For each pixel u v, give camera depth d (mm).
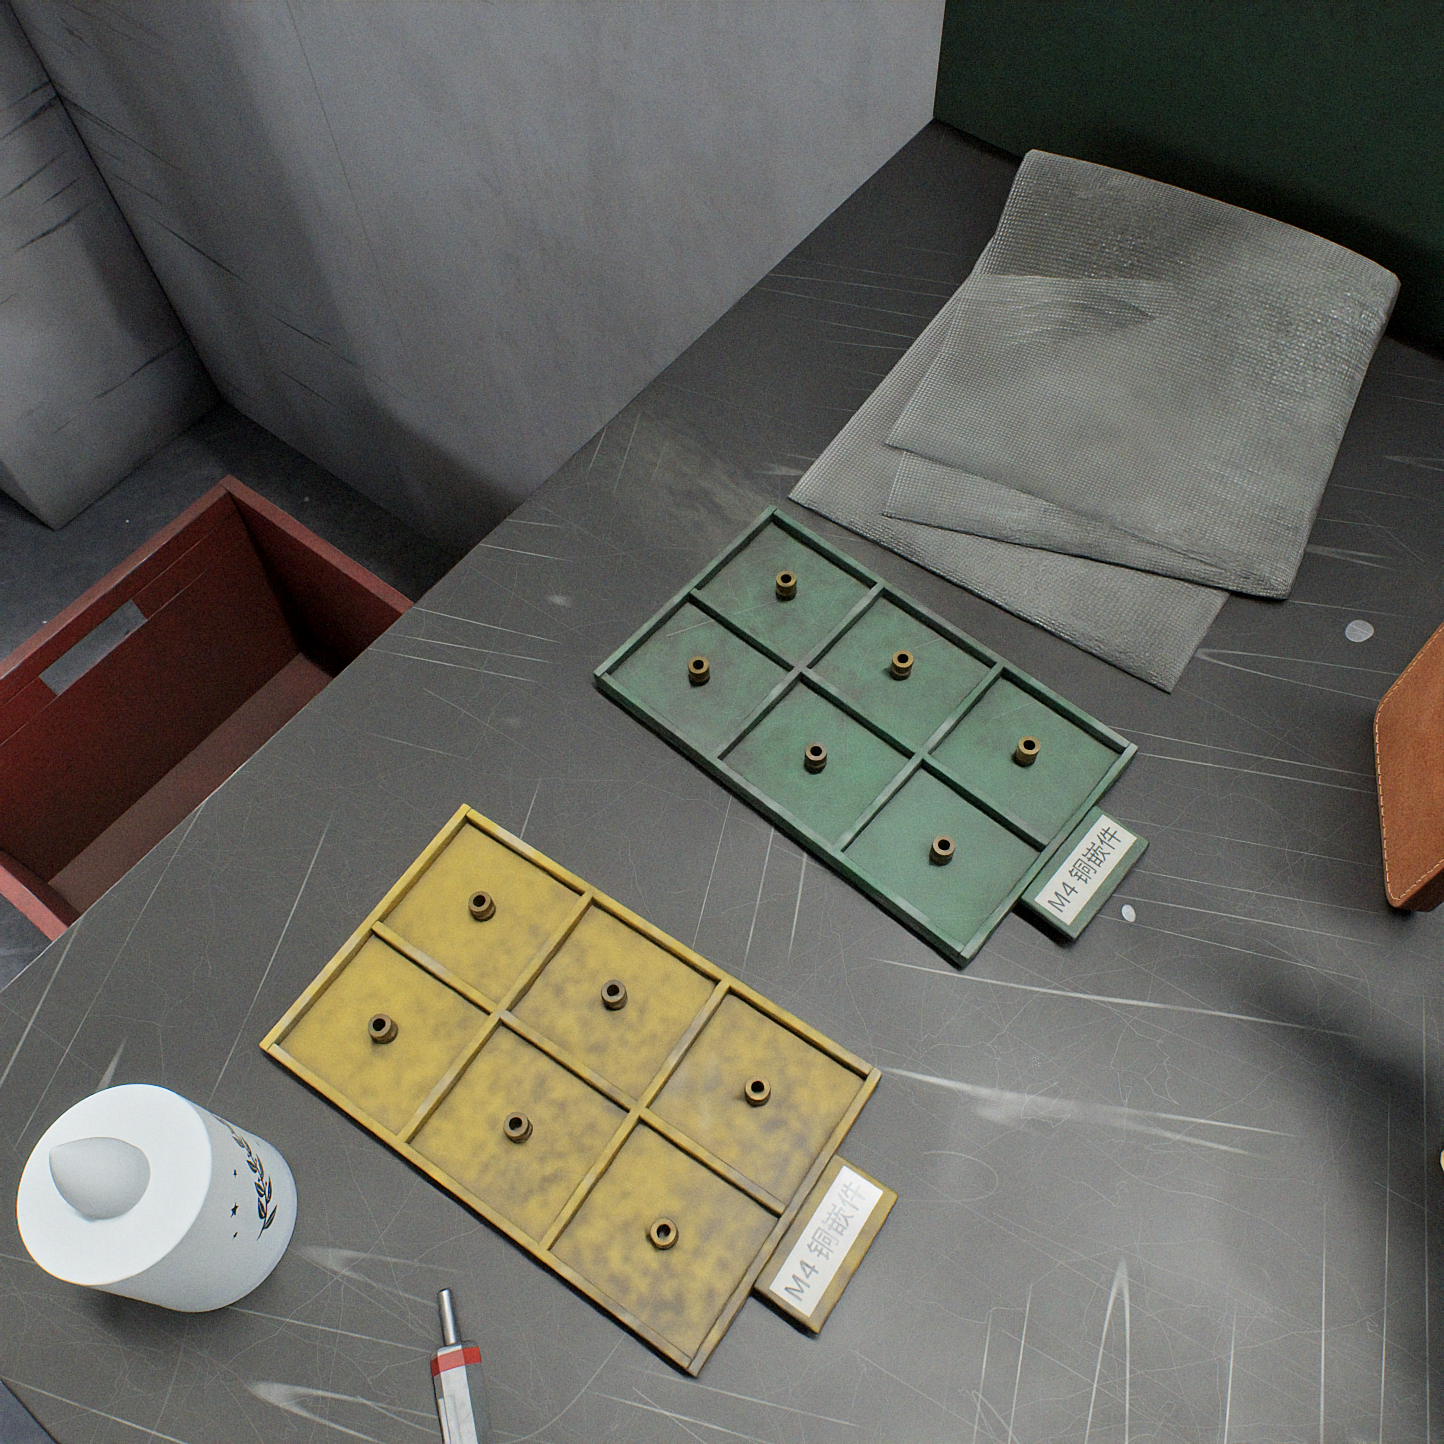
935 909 383
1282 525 447
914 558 448
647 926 378
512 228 888
